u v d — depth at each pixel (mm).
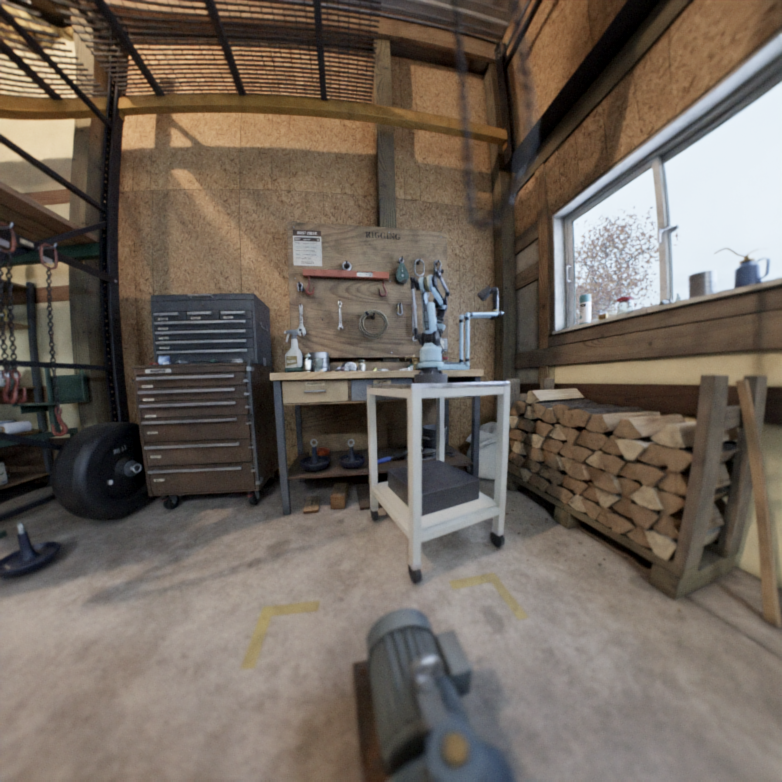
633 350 1132
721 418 610
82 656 539
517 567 904
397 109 1570
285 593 816
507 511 1322
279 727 446
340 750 410
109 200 1336
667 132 863
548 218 1611
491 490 1595
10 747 366
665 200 1000
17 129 1399
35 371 1569
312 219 1827
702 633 546
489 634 649
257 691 514
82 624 630
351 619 718
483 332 2136
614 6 928
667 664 493
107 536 1091
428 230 1975
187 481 1327
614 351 1230
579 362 1450
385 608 755
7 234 833
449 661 442
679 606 642
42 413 1615
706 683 435
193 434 1310
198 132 1622
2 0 913
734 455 709
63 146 1471
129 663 543
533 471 1356
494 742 410
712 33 676
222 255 1751
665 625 594
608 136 1108
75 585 774
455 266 2040
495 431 1823
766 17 595
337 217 1854
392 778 266
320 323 1767
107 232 1356
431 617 717
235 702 487
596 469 994
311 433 1820
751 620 547
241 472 1370
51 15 1332
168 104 1333
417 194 1932
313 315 1754
